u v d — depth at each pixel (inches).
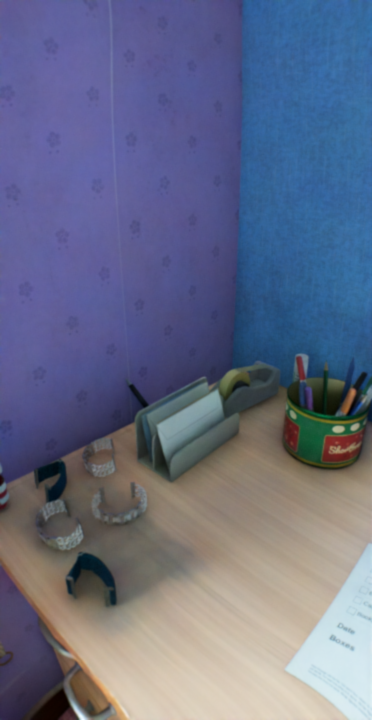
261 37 27.34
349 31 23.24
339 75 24.62
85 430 29.59
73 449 29.34
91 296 26.70
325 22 24.02
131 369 30.90
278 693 13.73
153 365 32.36
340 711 13.25
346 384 27.35
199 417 26.95
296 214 30.47
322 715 13.14
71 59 20.80
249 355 37.78
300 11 24.86
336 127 26.23
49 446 27.85
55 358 26.21
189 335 34.23
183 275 31.77
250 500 23.34
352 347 30.42
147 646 15.71
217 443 27.39
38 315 24.57
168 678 14.39
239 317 37.30
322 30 24.28
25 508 22.73
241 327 37.48
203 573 19.08
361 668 14.34
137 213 27.26
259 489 24.13
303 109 27.40
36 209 22.60
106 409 30.36
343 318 30.26
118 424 31.63
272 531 21.32
